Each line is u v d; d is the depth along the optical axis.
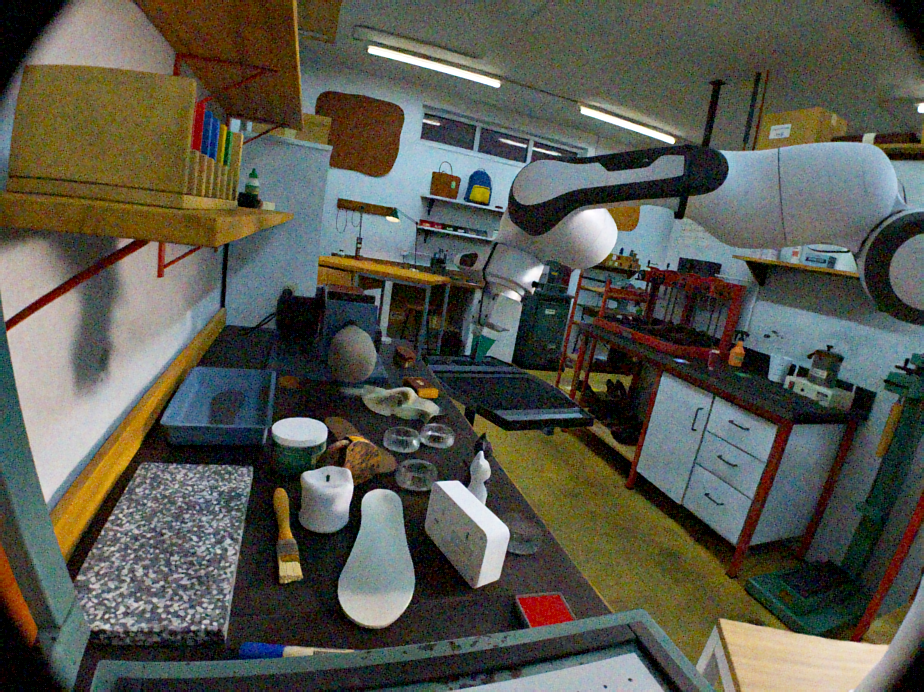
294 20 0.616
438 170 4.888
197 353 1.188
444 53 3.627
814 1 1.885
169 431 0.775
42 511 0.205
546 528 0.752
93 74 0.297
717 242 3.071
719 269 2.961
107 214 0.266
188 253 0.913
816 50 2.338
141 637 0.405
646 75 3.336
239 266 1.653
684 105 3.786
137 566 0.480
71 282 0.338
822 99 2.954
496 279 0.680
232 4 0.572
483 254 0.694
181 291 1.105
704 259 3.171
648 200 0.503
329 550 0.612
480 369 2.174
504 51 3.396
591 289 3.723
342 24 3.292
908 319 0.374
